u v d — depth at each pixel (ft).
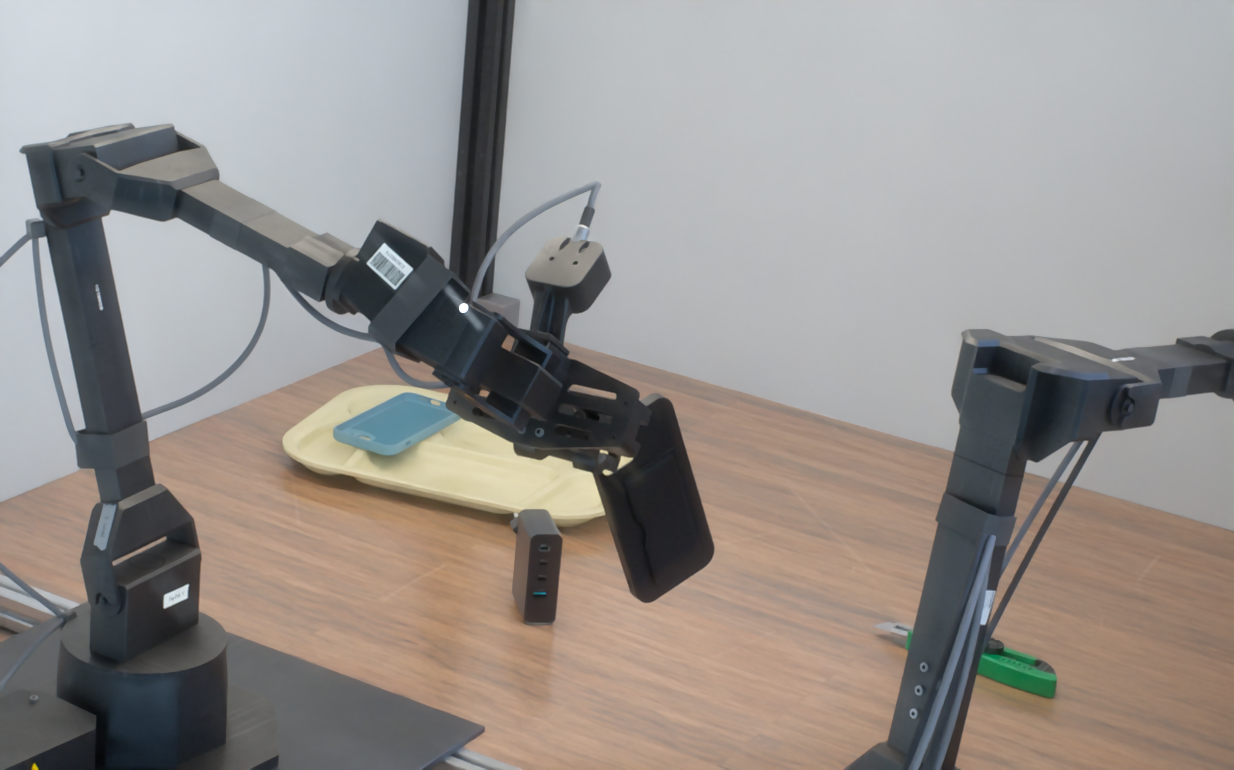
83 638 6.344
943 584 5.285
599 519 8.396
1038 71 8.785
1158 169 8.653
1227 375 5.666
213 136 8.570
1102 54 8.657
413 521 8.237
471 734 6.660
